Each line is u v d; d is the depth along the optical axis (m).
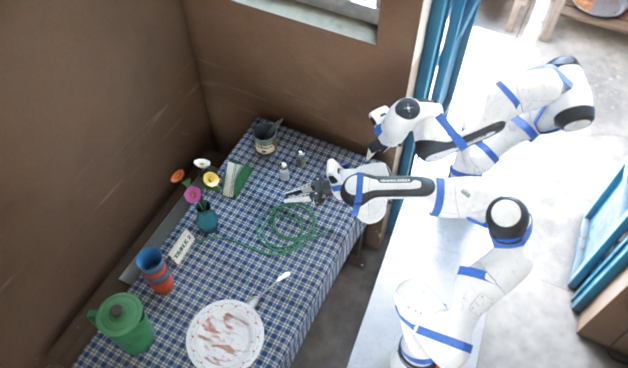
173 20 1.975
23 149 1.546
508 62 3.510
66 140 1.691
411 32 1.614
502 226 1.284
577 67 1.468
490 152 1.645
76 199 1.835
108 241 2.097
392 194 1.420
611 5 3.535
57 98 1.595
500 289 1.304
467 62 3.513
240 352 1.613
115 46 1.743
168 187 2.369
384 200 1.534
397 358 1.585
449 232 1.925
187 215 1.906
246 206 1.933
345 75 1.877
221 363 1.586
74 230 1.884
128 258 2.172
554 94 1.406
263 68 2.051
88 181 1.859
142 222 2.276
